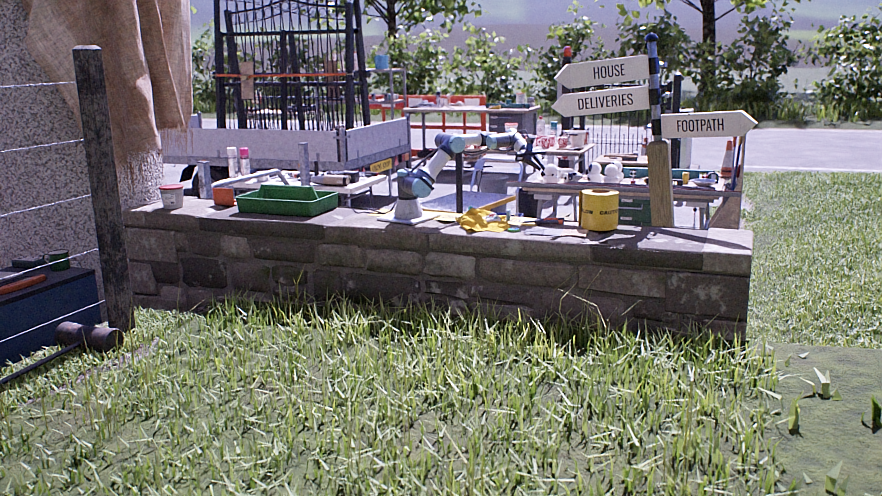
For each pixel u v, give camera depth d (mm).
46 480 2155
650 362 2747
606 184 4972
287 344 3101
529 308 3205
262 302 3664
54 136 3711
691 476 2014
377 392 2613
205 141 8343
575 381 2621
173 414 2524
